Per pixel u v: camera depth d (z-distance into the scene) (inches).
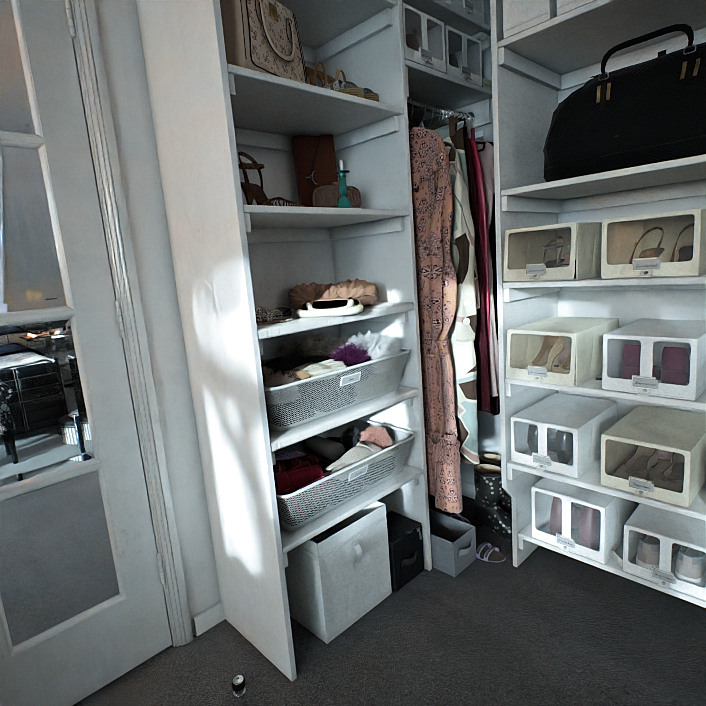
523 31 52.67
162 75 49.11
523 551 69.75
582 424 58.54
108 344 51.09
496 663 52.95
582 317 66.47
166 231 54.45
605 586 63.55
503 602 62.08
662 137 46.17
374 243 65.70
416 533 67.76
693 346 46.65
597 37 54.25
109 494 52.29
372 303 61.26
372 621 60.55
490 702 48.42
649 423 57.58
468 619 59.65
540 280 56.37
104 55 48.76
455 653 54.70
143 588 55.69
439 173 57.98
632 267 49.22
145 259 53.07
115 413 52.10
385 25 57.29
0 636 46.25
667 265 46.96
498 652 54.39
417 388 64.60
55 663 49.79
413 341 63.85
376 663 54.17
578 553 61.92
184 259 52.94
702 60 44.56
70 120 47.13
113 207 49.86
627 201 62.27
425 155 59.94
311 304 56.03
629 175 48.45
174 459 57.12
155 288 54.06
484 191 65.90
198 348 54.39
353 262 69.25
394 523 68.98
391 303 63.28
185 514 58.61
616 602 60.57
